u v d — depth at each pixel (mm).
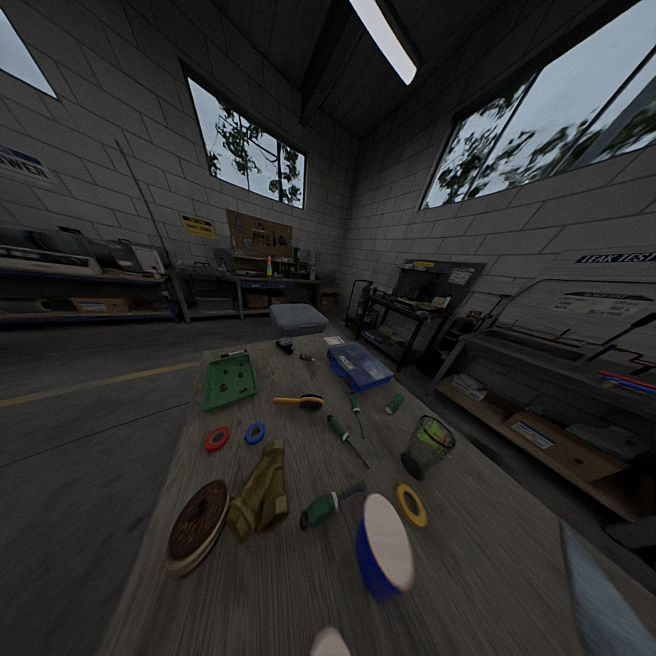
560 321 1575
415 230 2459
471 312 1897
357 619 362
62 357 1821
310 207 3329
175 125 2292
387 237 2871
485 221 1878
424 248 2369
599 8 1589
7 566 904
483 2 1931
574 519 1278
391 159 2746
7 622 823
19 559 912
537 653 397
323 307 4155
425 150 2341
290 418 631
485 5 1931
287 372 851
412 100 2497
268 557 389
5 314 2071
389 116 2775
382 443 602
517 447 1591
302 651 340
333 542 412
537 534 516
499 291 1809
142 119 2205
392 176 2736
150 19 2093
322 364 951
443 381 1932
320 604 364
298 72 2501
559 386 1647
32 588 861
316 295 4032
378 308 3191
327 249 3925
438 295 2244
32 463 1151
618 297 1428
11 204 2157
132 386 1562
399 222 2664
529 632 408
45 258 1939
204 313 2657
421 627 374
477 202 1927
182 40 2178
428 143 2314
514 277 1743
